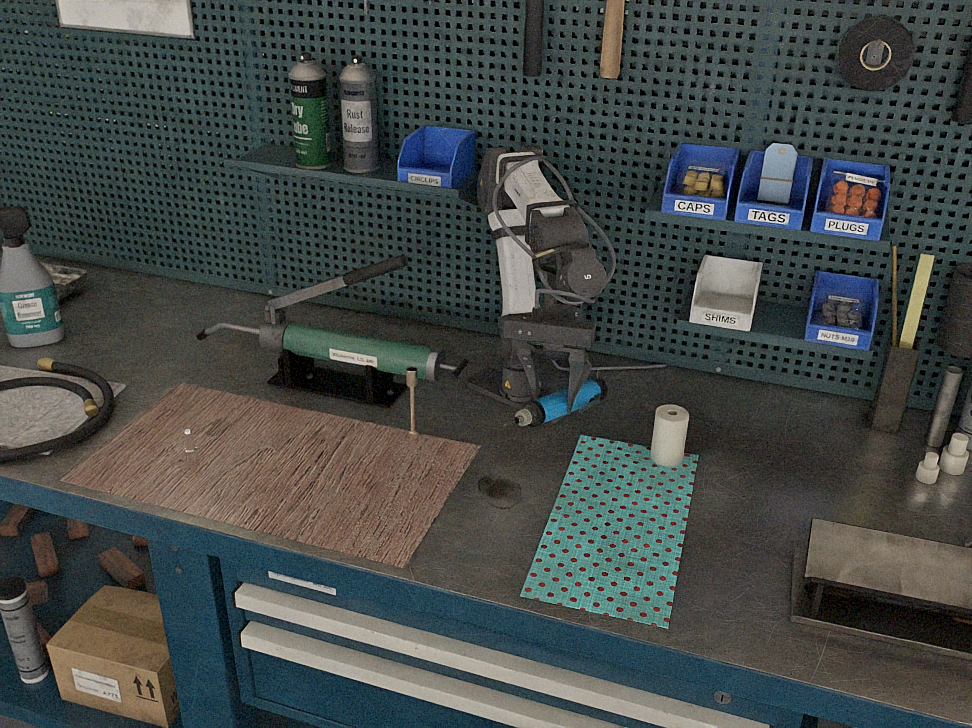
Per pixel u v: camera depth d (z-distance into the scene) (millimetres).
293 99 1691
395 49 1706
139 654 1797
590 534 1370
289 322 1699
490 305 1883
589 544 1351
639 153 1669
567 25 1588
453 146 1741
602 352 1848
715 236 1669
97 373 1749
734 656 1174
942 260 1583
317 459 1523
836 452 1568
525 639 1300
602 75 1565
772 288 1678
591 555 1330
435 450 1551
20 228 1740
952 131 1470
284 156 1810
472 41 1676
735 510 1428
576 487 1468
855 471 1522
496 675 1317
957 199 1532
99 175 2057
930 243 1556
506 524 1389
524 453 1549
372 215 1903
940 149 1507
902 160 1512
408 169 1647
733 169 1491
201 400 1673
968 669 1162
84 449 1536
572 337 1292
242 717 1644
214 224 2015
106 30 1881
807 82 1506
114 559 2206
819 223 1448
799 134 1545
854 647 1190
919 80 1453
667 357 1807
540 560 1319
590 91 1625
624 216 1707
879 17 1410
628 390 1730
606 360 1827
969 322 1514
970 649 1176
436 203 1844
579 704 1326
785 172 1541
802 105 1524
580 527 1383
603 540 1359
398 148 1817
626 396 1712
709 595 1267
